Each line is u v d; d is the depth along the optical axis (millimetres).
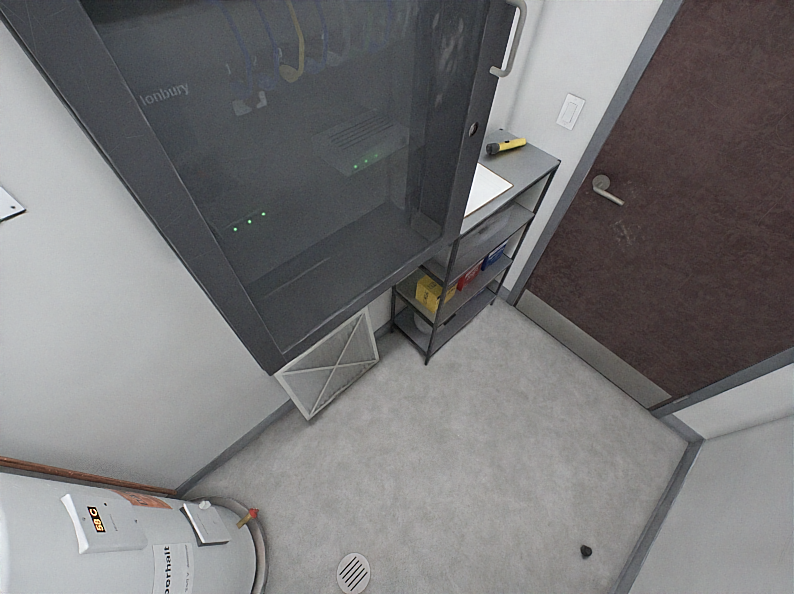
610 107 1195
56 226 607
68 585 568
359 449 1708
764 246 1091
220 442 1519
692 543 1262
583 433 1784
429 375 1936
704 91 994
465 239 1312
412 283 1734
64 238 627
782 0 801
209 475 1620
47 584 534
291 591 1394
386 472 1654
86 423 929
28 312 660
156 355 955
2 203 534
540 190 1601
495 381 1929
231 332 1115
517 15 1117
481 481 1645
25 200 555
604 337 1793
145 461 1221
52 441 886
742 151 1006
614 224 1419
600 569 1465
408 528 1530
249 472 1633
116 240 694
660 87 1064
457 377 1935
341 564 1447
